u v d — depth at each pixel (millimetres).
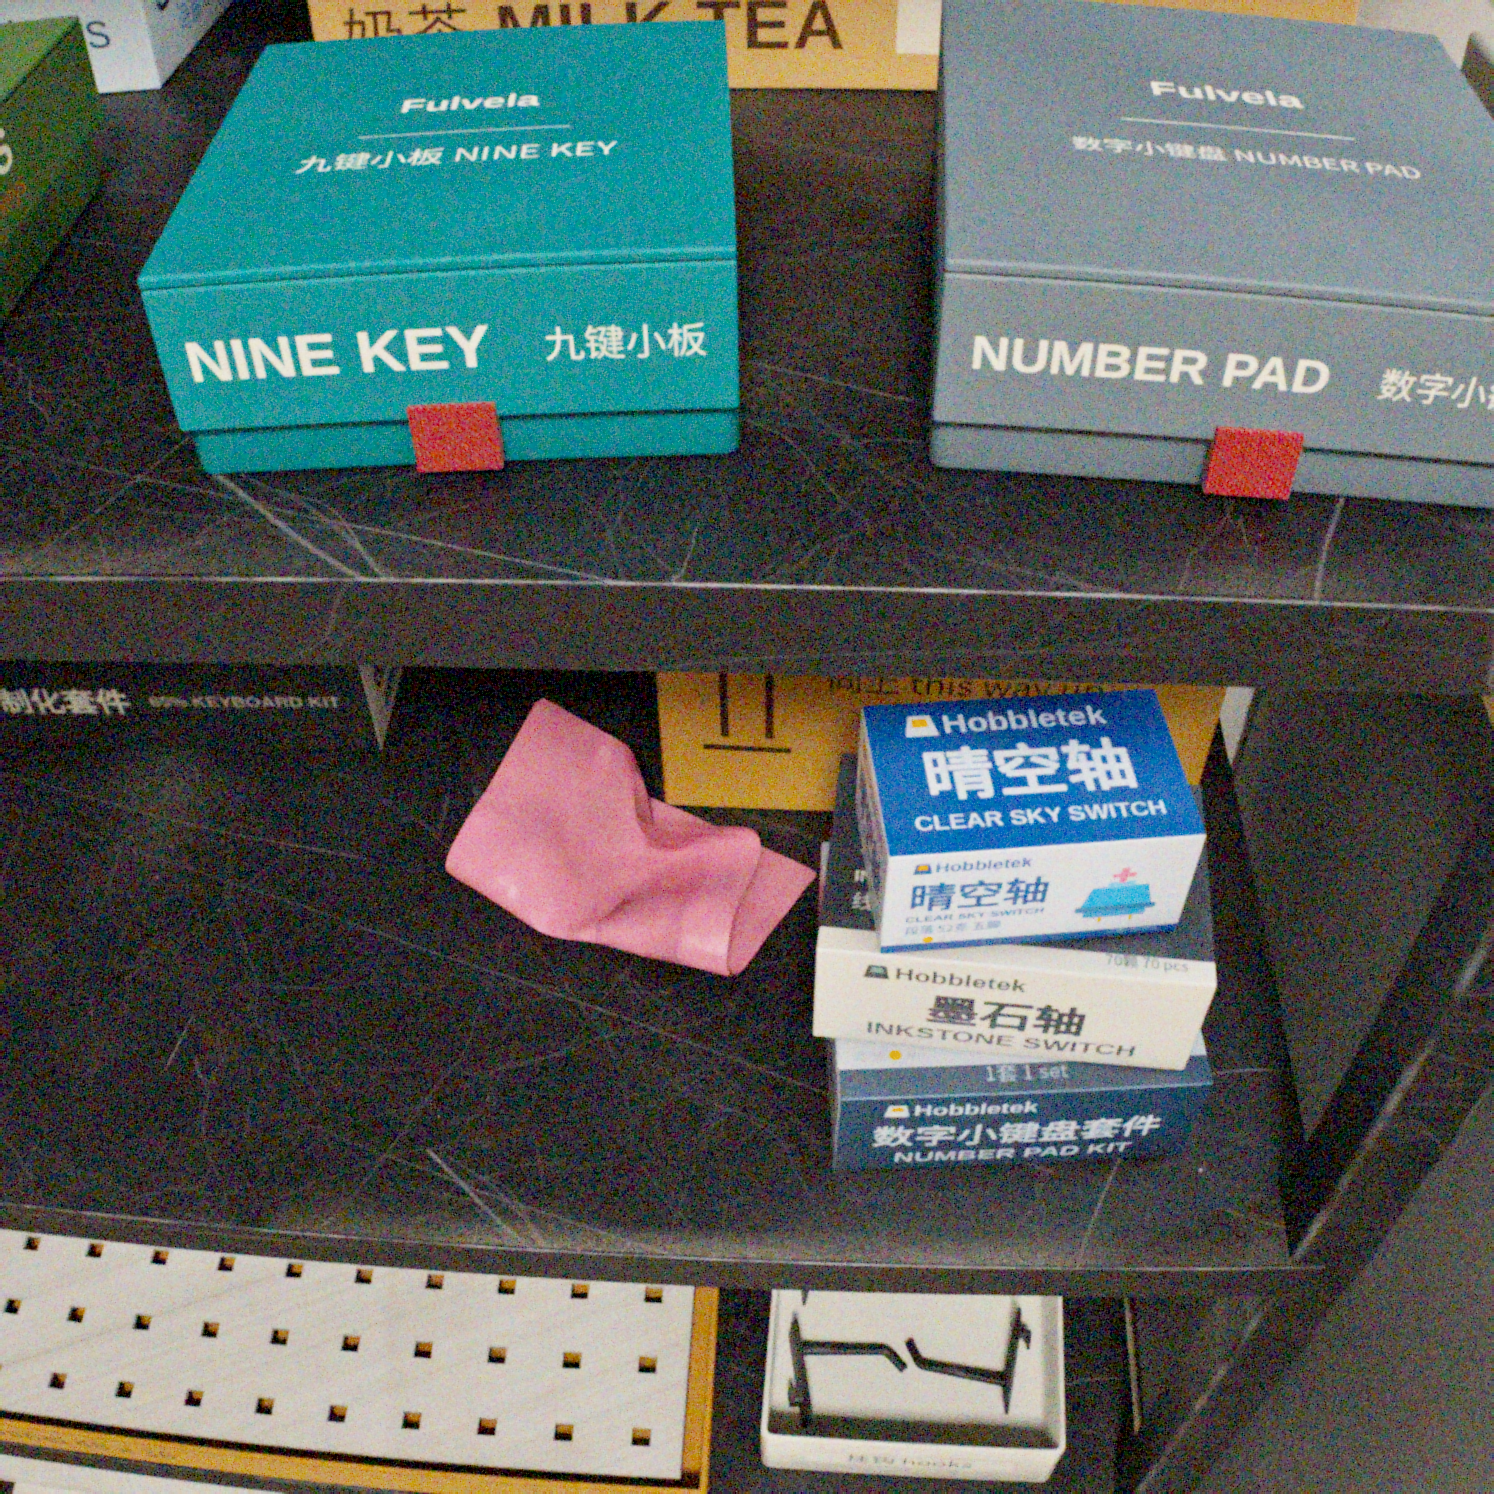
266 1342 800
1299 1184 505
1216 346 287
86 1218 534
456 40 362
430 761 679
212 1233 532
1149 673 307
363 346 299
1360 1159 453
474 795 665
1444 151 316
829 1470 764
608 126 324
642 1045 577
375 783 671
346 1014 589
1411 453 298
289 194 307
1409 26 584
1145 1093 504
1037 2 373
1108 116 325
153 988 598
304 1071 572
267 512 317
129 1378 785
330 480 324
